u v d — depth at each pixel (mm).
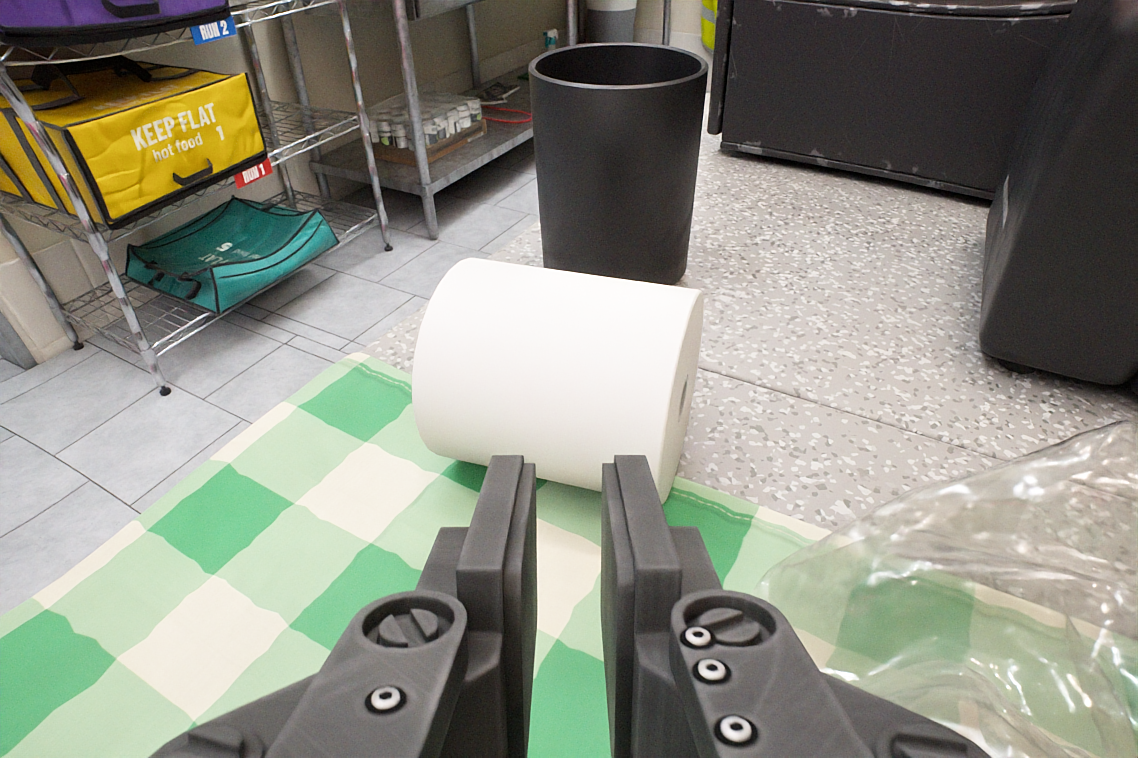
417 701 59
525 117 2834
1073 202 235
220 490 243
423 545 223
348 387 286
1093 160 227
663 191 307
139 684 186
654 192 305
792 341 309
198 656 192
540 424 202
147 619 202
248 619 203
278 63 2299
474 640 77
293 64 2291
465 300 211
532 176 2861
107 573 215
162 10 1456
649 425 191
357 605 206
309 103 2392
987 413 268
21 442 1643
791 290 343
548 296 208
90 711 181
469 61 3162
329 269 2280
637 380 192
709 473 247
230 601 208
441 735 60
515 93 3107
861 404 274
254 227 2149
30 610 205
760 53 433
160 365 1882
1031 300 261
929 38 380
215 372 1849
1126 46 211
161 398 1767
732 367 295
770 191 437
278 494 242
